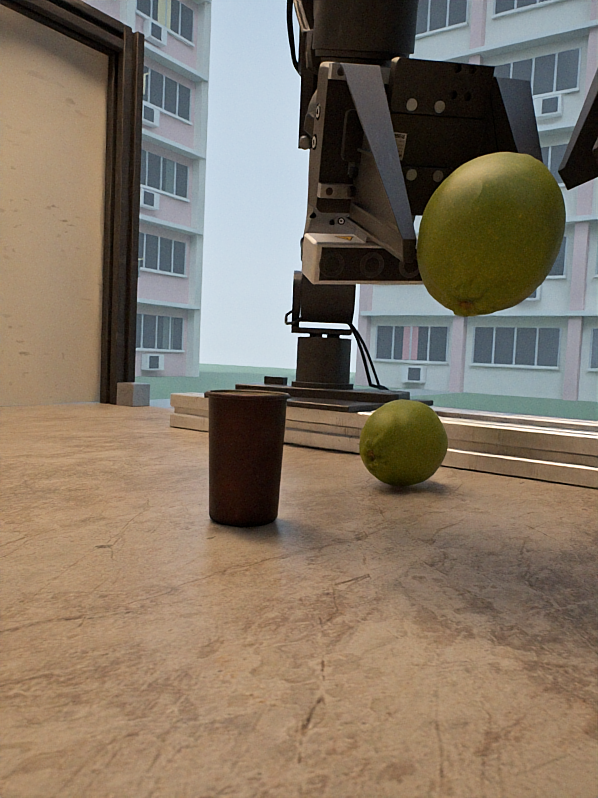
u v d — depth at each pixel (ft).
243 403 1.085
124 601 0.766
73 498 1.271
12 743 0.485
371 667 0.630
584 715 0.560
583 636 0.725
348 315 2.258
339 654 0.654
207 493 1.370
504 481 1.667
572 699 0.586
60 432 2.223
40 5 2.889
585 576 0.934
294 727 0.522
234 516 1.106
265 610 0.758
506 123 1.025
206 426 2.401
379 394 2.199
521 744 0.513
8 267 3.042
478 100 1.068
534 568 0.961
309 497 1.375
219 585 0.833
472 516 1.270
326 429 2.112
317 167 1.118
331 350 2.296
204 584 0.834
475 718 0.547
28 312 3.121
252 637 0.684
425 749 0.501
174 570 0.882
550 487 1.613
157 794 0.436
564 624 0.756
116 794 0.435
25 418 2.592
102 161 3.415
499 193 0.809
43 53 3.089
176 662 0.622
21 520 1.097
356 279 1.262
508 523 1.227
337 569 0.916
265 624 0.719
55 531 1.041
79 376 3.422
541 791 0.457
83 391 3.451
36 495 1.283
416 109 1.051
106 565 0.890
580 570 0.961
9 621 0.697
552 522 1.250
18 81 3.012
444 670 0.630
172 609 0.749
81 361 3.425
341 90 1.057
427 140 1.089
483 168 0.837
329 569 0.915
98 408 3.149
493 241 0.806
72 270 3.328
